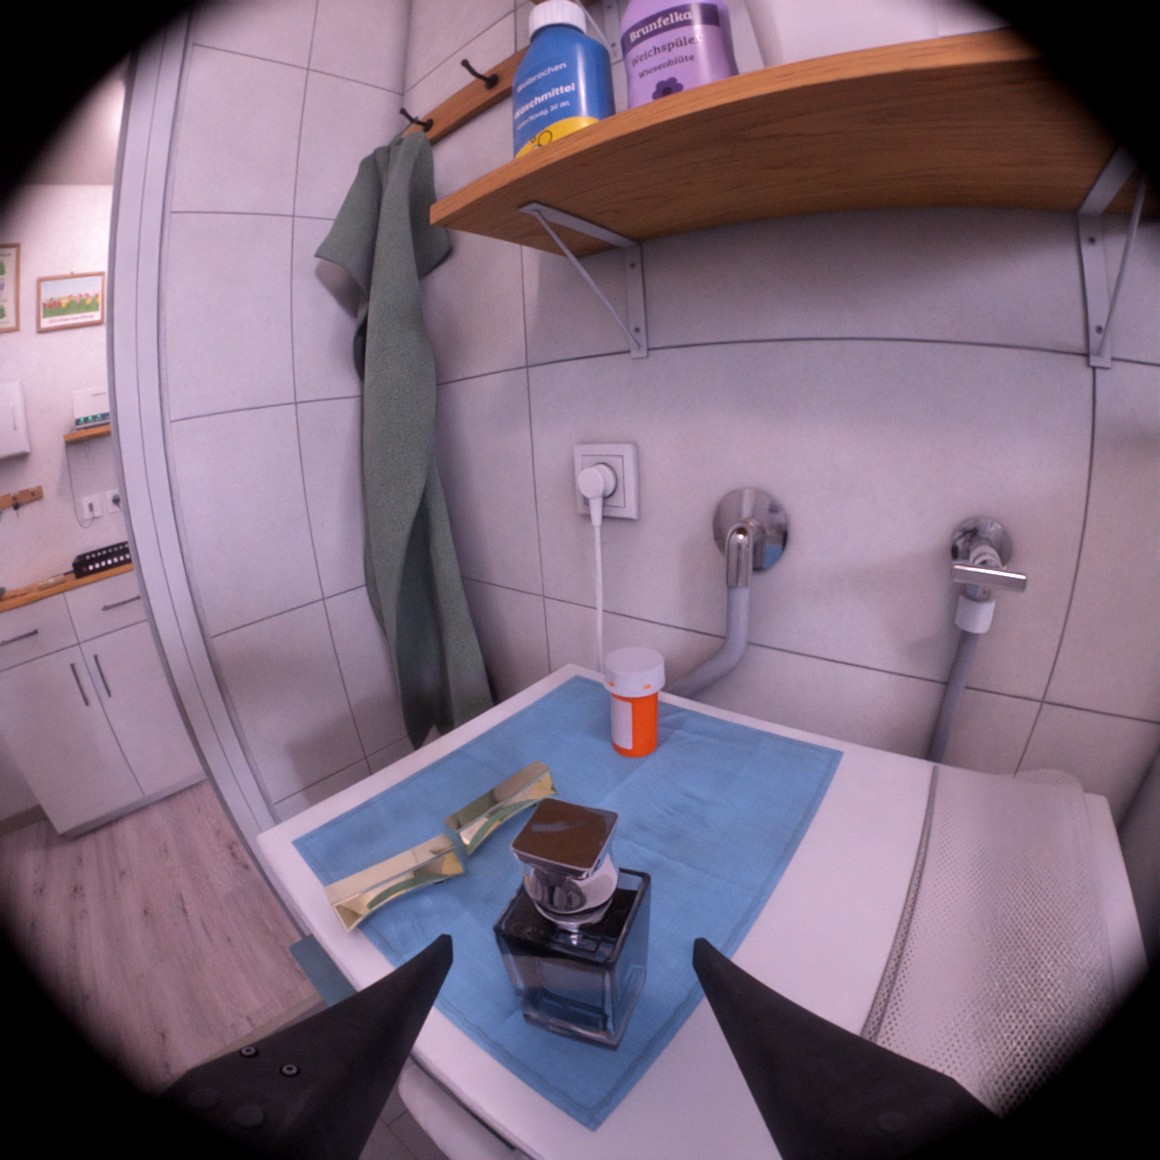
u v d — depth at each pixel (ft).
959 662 1.123
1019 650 1.085
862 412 1.243
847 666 1.460
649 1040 0.583
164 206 1.295
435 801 1.213
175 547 1.701
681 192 1.073
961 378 1.033
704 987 0.352
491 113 1.669
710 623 1.747
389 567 2.082
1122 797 0.874
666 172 0.957
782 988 0.645
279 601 2.159
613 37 1.214
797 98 0.587
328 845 1.022
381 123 1.943
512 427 2.093
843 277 1.149
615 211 1.213
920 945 0.640
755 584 1.602
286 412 2.040
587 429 1.857
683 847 1.031
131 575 3.956
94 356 3.693
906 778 1.125
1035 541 1.003
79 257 3.154
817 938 0.735
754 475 1.508
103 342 3.740
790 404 1.371
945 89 0.447
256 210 1.627
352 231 1.757
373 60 1.734
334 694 2.453
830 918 0.773
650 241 1.473
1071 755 0.996
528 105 1.104
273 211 1.694
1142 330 0.651
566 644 2.230
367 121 1.876
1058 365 0.842
